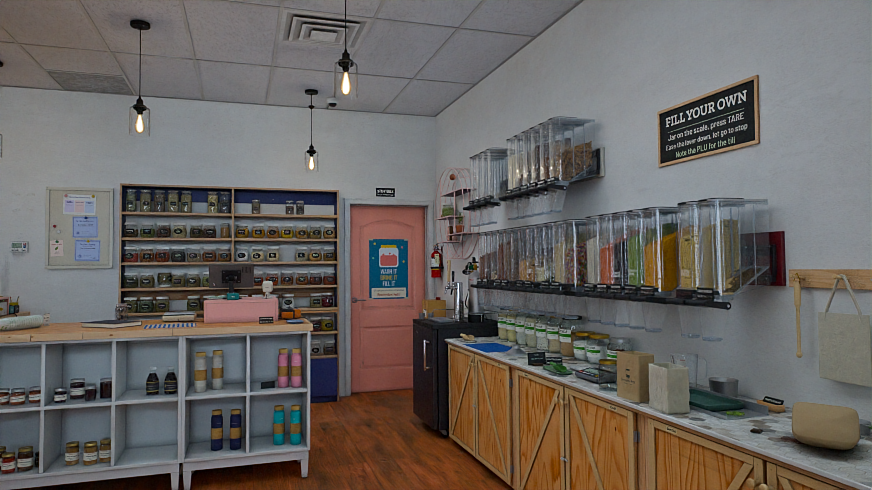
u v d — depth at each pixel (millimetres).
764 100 2585
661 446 2381
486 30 4450
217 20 4243
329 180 6587
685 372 2374
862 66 2182
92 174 5910
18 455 3593
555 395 3167
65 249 5808
